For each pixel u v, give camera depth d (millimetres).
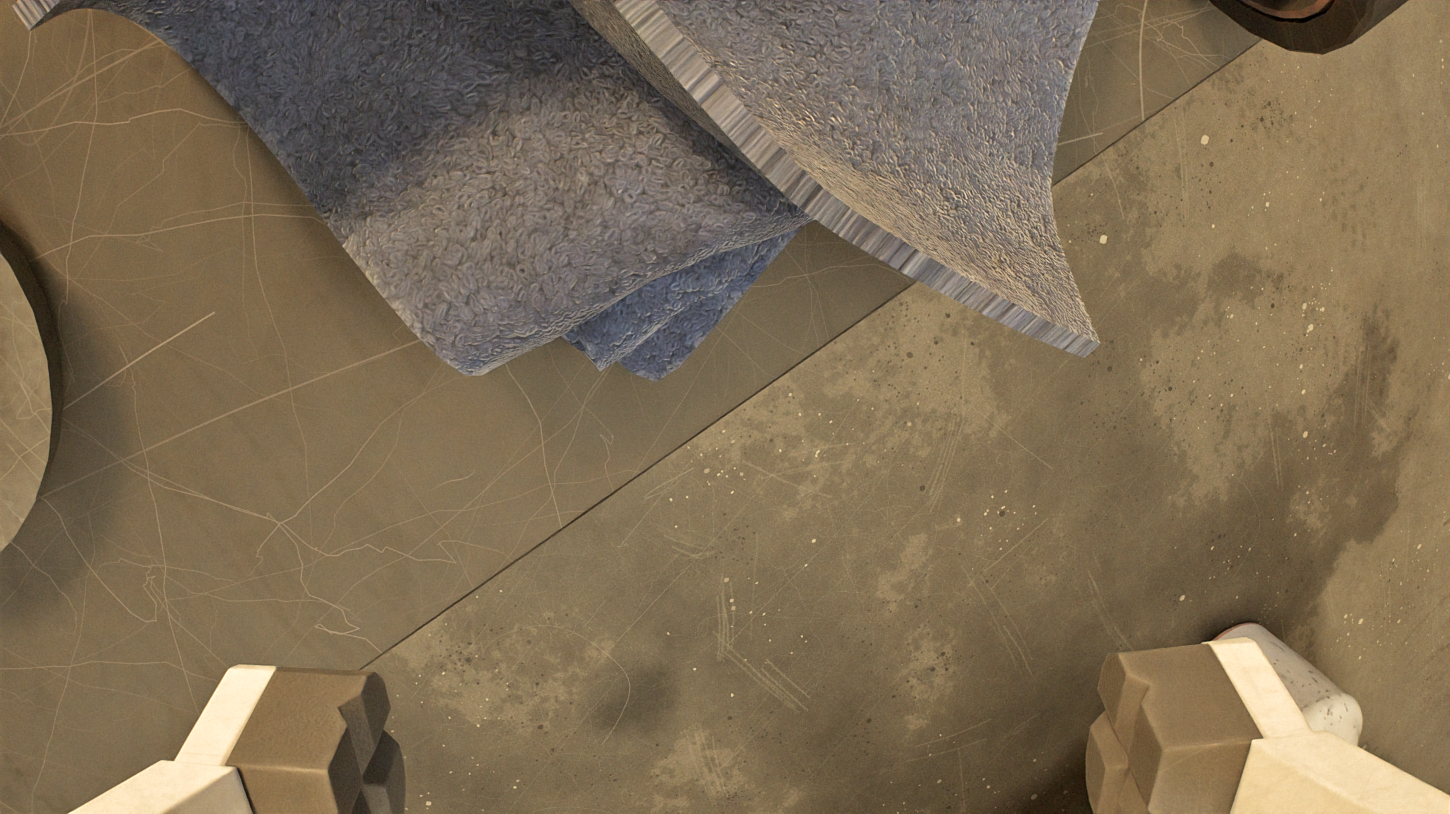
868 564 1255
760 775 1325
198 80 162
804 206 139
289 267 177
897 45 164
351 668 205
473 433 195
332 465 190
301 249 176
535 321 161
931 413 1207
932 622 1310
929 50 168
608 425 201
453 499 199
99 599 187
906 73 167
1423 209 1315
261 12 157
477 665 1172
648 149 158
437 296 156
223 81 159
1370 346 1367
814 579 1243
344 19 158
